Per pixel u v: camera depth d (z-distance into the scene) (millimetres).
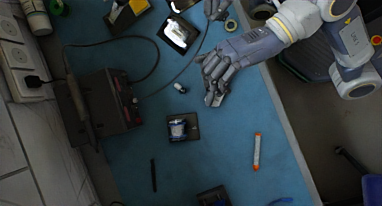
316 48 1192
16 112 694
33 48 854
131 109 749
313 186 714
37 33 822
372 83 549
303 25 379
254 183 746
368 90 569
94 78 696
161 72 785
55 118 826
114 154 835
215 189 741
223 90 418
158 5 774
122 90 730
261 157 737
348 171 1424
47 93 835
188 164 784
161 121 794
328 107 1426
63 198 734
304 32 386
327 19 381
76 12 833
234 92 742
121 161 831
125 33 802
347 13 385
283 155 724
